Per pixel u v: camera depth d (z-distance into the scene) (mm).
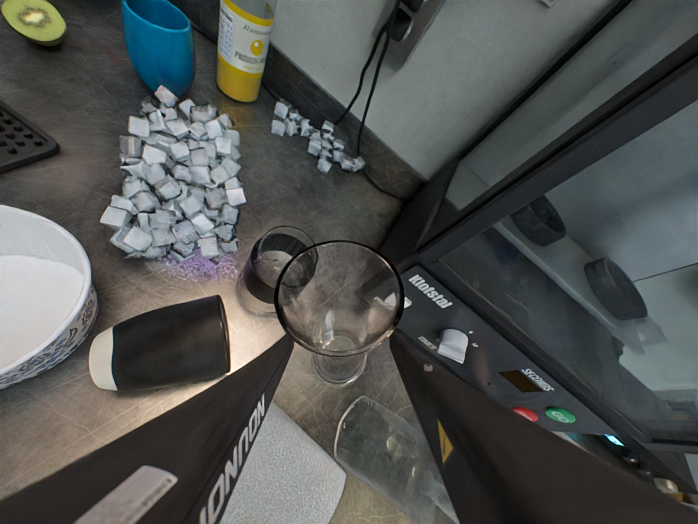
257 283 281
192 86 467
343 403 341
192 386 274
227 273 346
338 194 522
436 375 93
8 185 277
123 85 400
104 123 358
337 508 286
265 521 247
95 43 410
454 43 412
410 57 438
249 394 83
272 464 259
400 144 555
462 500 61
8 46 344
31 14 342
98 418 233
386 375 389
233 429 70
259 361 105
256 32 412
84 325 235
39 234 232
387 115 528
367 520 294
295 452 270
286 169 485
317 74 535
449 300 315
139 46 357
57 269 260
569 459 53
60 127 329
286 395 313
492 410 71
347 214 508
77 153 324
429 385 88
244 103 512
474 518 56
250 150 463
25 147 298
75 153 323
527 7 355
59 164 309
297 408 312
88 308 232
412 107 498
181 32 361
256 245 293
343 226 488
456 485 64
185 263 326
